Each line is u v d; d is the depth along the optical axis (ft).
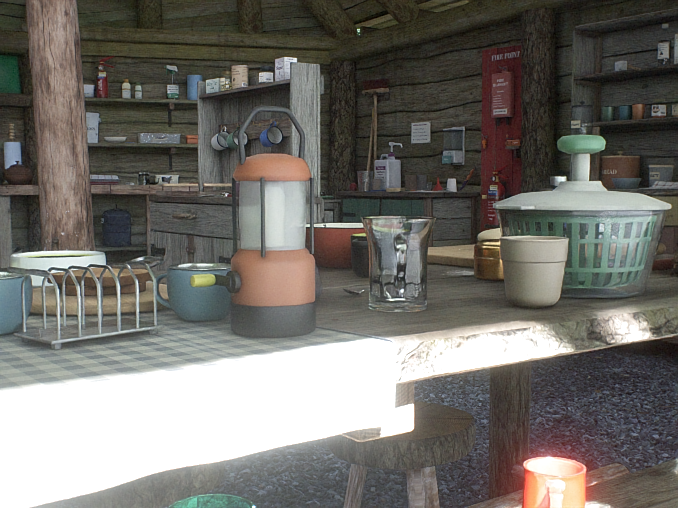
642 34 16.032
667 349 15.845
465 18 18.919
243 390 2.610
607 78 16.207
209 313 3.375
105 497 4.396
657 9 15.866
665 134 15.750
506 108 18.673
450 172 20.465
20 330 3.205
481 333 3.280
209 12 22.099
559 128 17.807
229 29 22.806
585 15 17.165
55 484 2.277
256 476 9.023
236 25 22.695
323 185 23.551
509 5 17.854
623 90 16.421
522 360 3.351
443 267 5.625
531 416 11.336
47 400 2.275
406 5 20.492
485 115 19.374
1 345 2.910
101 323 3.149
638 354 15.378
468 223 19.670
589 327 3.611
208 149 14.879
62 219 14.170
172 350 2.826
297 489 8.669
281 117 13.445
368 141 22.949
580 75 16.360
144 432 2.437
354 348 2.863
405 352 3.020
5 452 2.209
